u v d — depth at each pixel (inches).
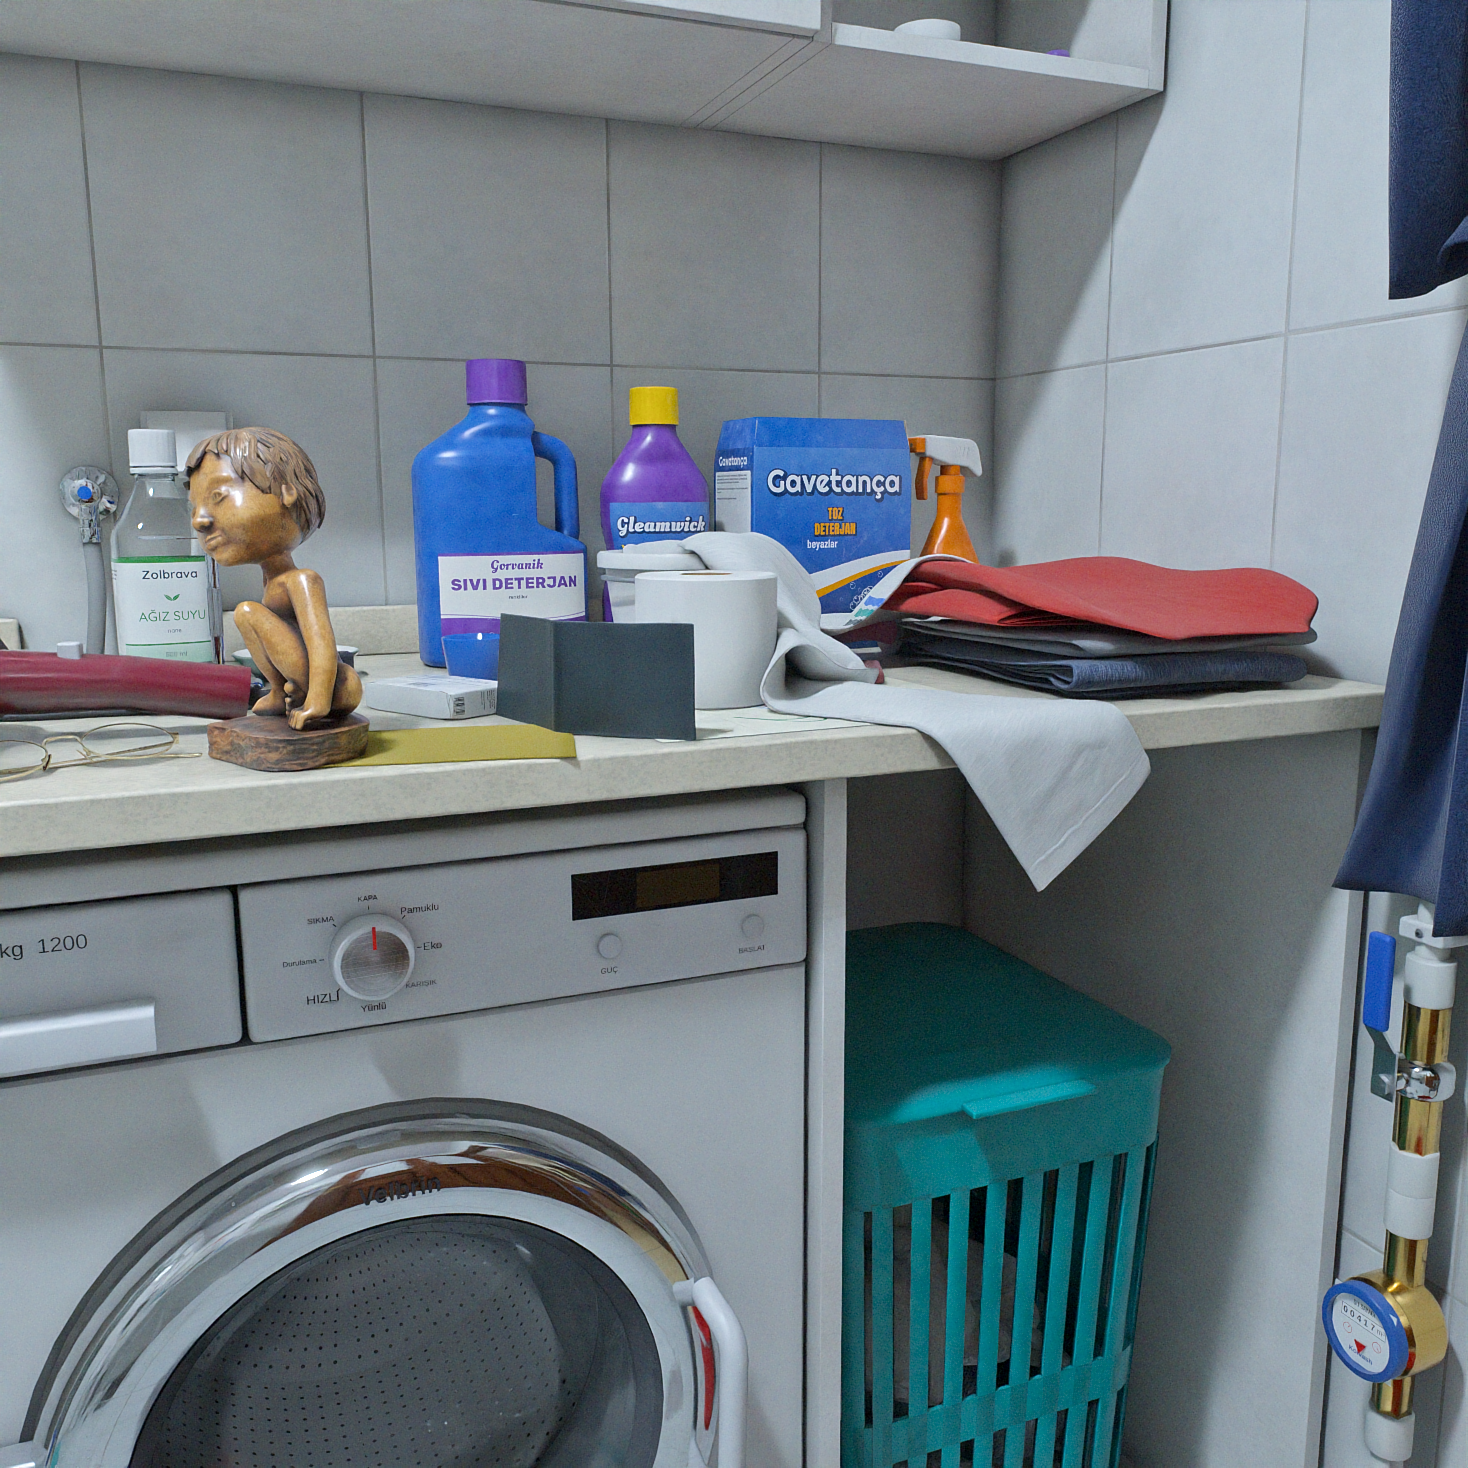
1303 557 46.41
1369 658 44.11
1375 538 43.56
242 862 30.84
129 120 47.53
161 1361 30.21
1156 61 50.33
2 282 46.81
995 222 61.63
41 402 47.86
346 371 51.69
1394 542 42.89
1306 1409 47.52
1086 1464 50.27
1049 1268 44.25
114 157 47.53
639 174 54.89
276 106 49.29
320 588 30.73
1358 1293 41.78
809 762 34.15
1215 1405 51.97
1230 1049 49.81
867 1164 40.39
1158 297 52.26
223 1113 31.65
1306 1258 47.01
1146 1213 45.92
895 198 59.50
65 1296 30.91
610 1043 35.30
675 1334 35.37
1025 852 36.43
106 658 33.93
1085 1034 45.24
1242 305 48.22
